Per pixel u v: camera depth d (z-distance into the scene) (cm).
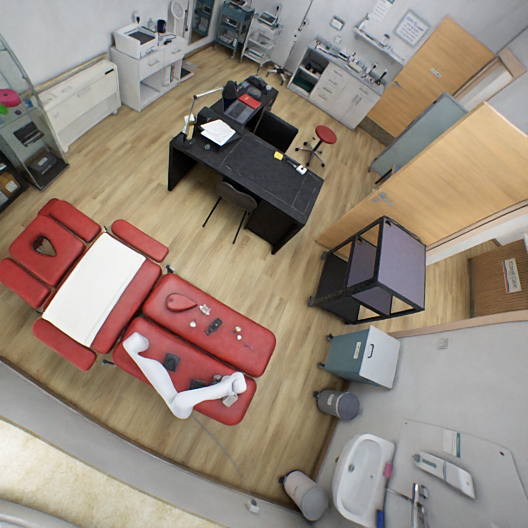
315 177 235.7
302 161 347.5
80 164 239.7
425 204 192.6
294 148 353.2
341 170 369.9
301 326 252.5
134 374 137.8
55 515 94.2
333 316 268.9
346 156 389.5
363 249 229.5
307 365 238.6
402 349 200.1
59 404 151.4
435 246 231.8
